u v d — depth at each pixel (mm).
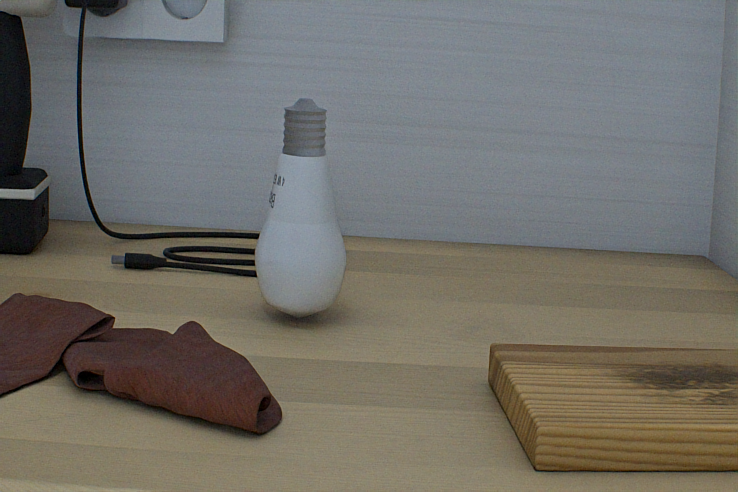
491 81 963
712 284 881
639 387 558
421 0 952
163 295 751
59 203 964
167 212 968
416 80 960
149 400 543
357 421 554
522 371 573
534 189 976
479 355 669
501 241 981
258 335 679
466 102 964
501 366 586
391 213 975
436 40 956
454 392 603
